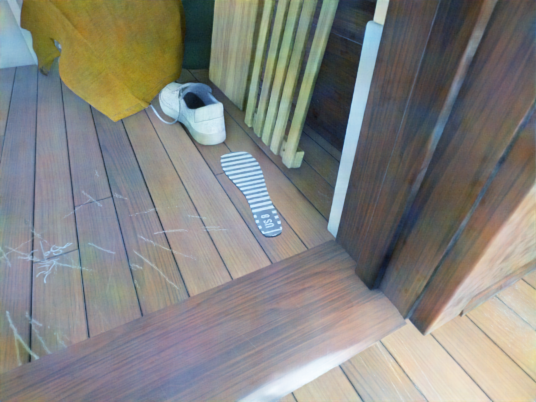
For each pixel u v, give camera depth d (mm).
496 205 242
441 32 223
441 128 254
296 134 556
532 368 341
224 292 397
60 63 698
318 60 482
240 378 322
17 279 408
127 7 703
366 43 307
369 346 355
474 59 220
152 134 683
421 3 242
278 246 460
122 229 477
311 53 492
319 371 333
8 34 915
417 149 272
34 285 402
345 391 320
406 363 342
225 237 470
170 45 788
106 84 731
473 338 364
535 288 417
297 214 510
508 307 396
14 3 864
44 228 474
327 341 353
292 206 524
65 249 446
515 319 383
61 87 859
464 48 212
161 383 317
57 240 458
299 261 436
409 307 363
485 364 343
